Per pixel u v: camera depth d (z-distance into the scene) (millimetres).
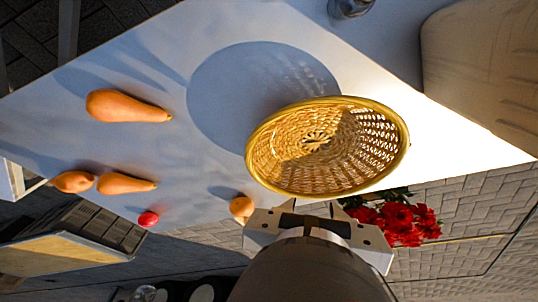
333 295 92
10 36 711
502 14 168
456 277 2610
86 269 2538
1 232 1455
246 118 385
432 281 2770
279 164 440
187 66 318
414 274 2561
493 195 1352
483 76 209
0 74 446
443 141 421
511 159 456
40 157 465
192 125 398
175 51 303
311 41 292
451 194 1349
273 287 99
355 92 346
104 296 3609
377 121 335
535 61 155
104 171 497
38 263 1485
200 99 358
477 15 191
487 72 202
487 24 181
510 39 166
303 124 378
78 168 491
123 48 301
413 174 495
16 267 1556
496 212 1503
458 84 249
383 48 298
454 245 1925
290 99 357
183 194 563
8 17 671
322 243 141
